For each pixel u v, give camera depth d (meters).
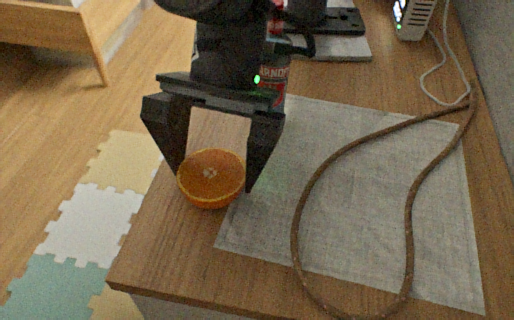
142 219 0.376
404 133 0.464
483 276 0.344
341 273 0.342
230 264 0.346
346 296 0.329
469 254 0.357
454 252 0.358
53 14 1.471
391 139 0.456
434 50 0.590
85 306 1.094
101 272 1.163
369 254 0.355
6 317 1.069
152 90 1.765
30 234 1.255
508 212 0.391
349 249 0.358
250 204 0.389
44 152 1.495
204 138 0.452
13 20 1.531
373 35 0.615
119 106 1.686
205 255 0.352
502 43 0.497
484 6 0.570
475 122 0.481
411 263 0.342
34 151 1.498
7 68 1.852
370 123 0.473
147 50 1.982
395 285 0.336
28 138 1.544
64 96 1.722
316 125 0.469
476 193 0.407
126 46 2.002
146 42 2.032
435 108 0.498
